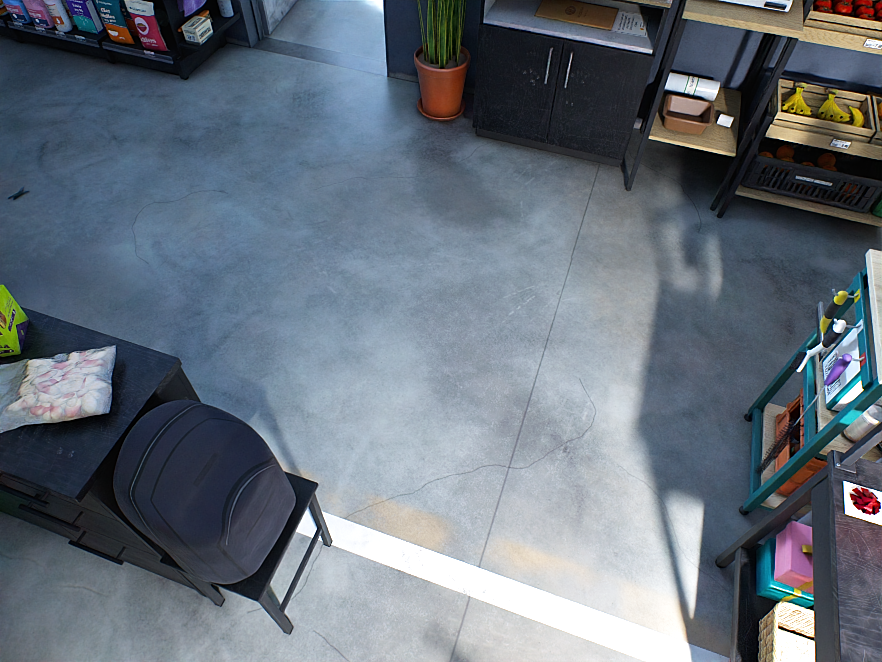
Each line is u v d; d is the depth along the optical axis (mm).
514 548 2009
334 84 3644
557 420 2300
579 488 2139
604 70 2786
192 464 1290
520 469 2178
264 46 3890
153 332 2514
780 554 1660
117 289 2650
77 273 2702
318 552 1990
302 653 1812
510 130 3187
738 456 2224
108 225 2888
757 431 2181
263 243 2834
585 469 2182
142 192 3033
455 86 3280
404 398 2346
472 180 3133
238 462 1366
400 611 1887
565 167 3210
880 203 2725
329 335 2521
